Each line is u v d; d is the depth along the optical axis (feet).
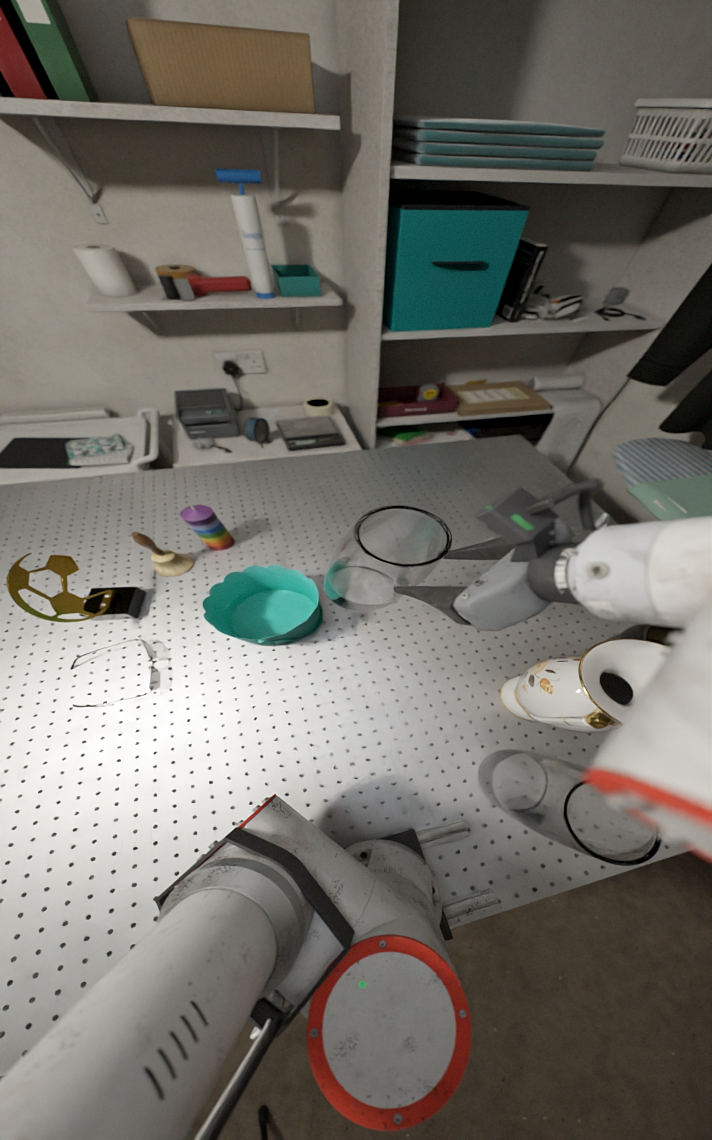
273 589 2.476
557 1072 2.755
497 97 2.555
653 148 2.644
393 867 1.408
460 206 2.485
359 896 1.072
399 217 2.504
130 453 3.849
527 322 3.497
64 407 4.170
